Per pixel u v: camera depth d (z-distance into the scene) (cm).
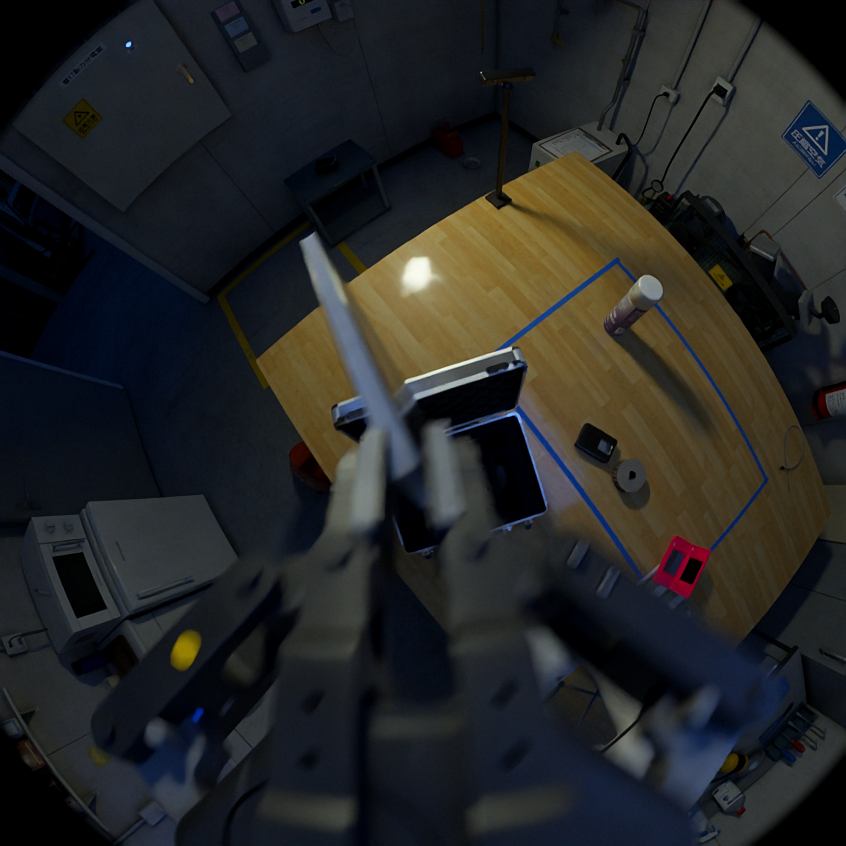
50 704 43.5
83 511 93.0
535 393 85.7
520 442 82.0
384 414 10.8
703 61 51.1
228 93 86.2
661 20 46.3
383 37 96.6
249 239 175.3
